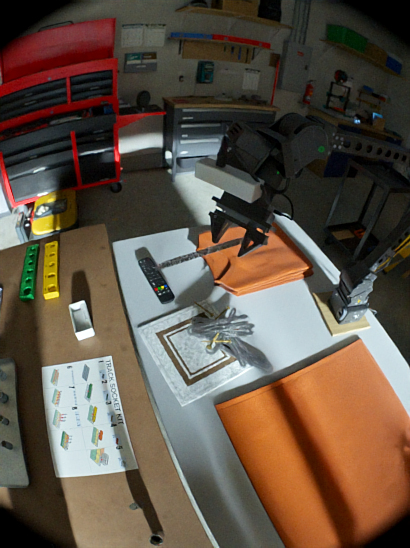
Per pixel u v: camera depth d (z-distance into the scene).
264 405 0.608
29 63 1.561
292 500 0.440
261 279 0.843
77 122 1.595
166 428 0.556
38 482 0.338
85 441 0.423
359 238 2.315
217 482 0.476
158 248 0.953
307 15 2.024
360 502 0.414
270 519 0.410
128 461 0.412
